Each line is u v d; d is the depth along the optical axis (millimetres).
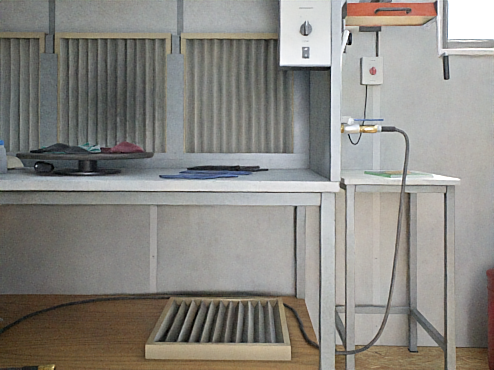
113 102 2113
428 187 1860
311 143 1994
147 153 1725
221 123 2100
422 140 2356
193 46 2101
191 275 2370
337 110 1462
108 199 1485
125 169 1971
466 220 2352
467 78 2354
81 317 2053
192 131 2105
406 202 2356
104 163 2073
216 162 2067
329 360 1472
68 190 1476
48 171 1797
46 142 2077
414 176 1899
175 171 1866
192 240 2370
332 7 1463
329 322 1473
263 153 2064
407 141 1595
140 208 2374
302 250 2303
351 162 2361
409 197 2295
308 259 2362
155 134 2084
